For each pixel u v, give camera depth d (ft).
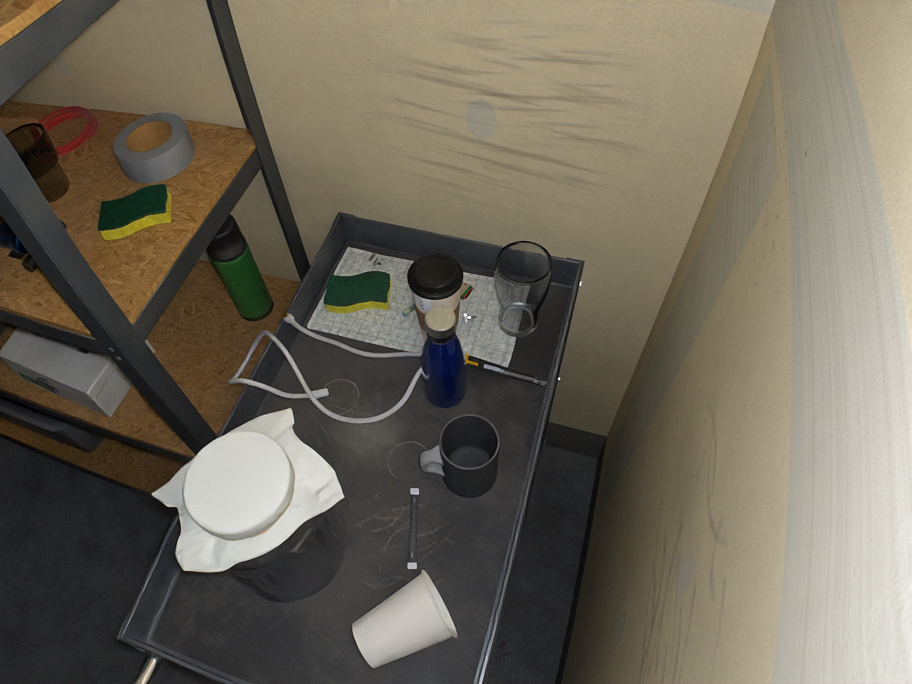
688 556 1.873
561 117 2.957
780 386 1.432
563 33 2.615
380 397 3.234
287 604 2.670
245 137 3.467
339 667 2.523
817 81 1.560
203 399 4.108
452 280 2.934
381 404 3.211
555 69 2.764
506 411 3.171
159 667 2.420
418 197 3.665
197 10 3.003
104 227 2.988
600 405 4.992
